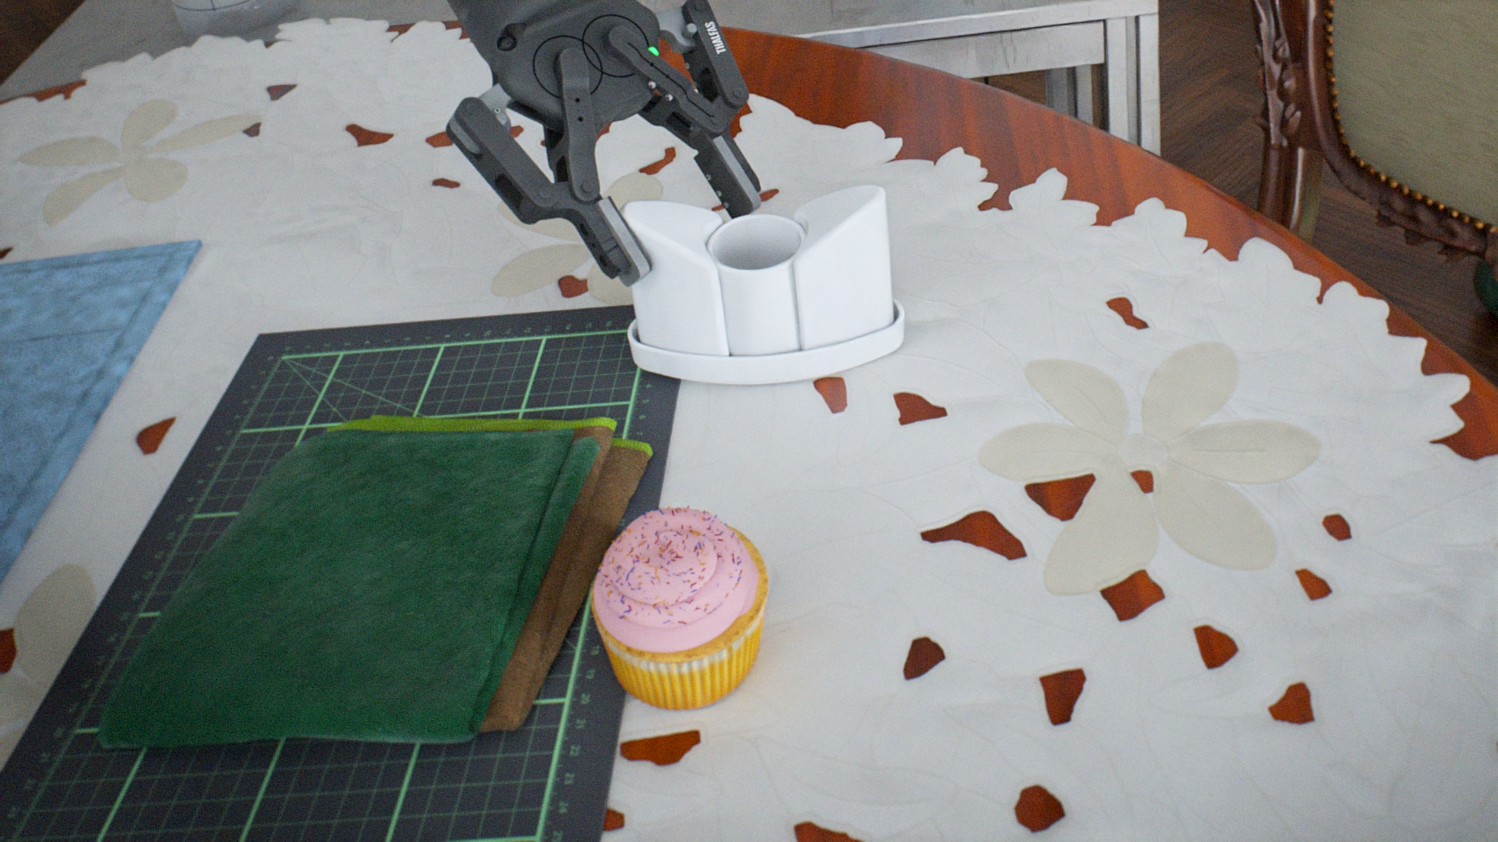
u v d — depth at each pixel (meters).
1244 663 0.486
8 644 0.549
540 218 0.608
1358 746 0.455
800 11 1.055
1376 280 1.839
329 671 0.494
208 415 0.657
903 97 0.854
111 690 0.504
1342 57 1.036
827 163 0.795
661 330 0.633
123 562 0.580
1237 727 0.465
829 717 0.484
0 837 0.472
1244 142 2.156
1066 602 0.516
